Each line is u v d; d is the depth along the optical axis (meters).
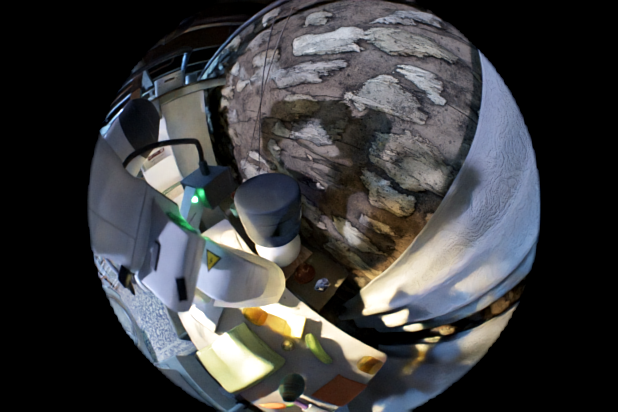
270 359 0.285
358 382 0.212
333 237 0.749
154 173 0.489
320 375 0.262
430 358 0.188
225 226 0.787
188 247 0.062
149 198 0.058
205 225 1.224
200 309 0.386
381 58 0.197
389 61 0.191
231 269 0.104
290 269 0.796
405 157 0.316
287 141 0.604
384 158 0.358
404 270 0.417
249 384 0.162
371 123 0.345
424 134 0.258
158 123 0.079
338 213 0.626
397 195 0.391
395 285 0.458
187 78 0.531
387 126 0.316
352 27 0.153
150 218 0.055
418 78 0.174
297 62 0.337
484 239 0.120
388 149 0.336
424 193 0.334
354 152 0.431
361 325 0.801
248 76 0.509
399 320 0.440
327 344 0.381
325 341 0.392
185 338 0.293
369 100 0.291
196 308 0.381
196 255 0.067
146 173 0.429
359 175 0.471
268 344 0.360
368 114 0.335
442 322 0.279
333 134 0.430
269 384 0.198
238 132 0.875
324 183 0.584
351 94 0.314
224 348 0.285
